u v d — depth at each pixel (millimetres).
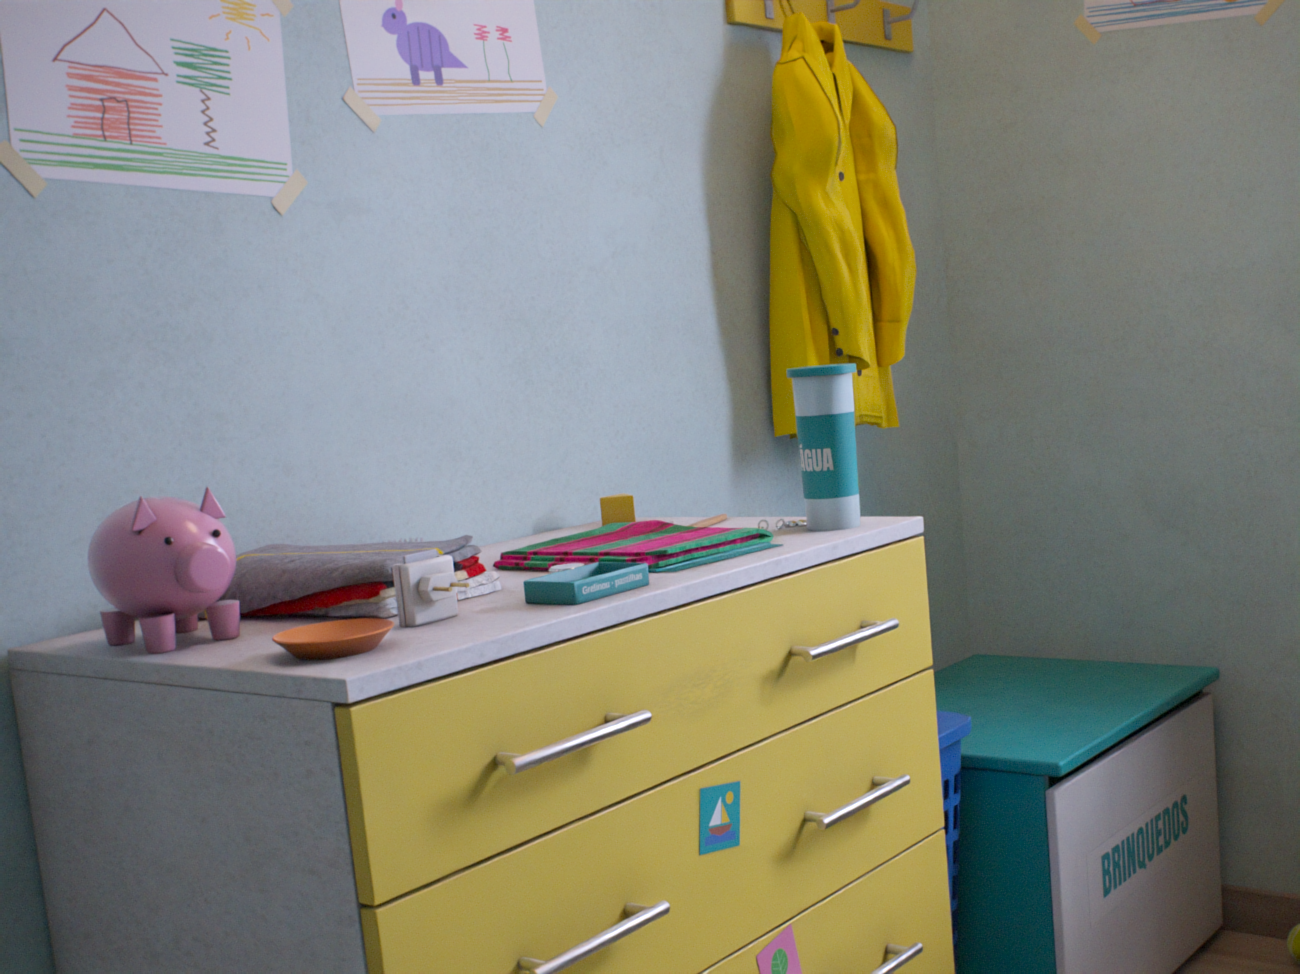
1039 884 2098
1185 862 2426
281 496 1625
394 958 1160
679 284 2132
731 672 1479
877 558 1680
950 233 2682
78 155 1442
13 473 1399
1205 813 2489
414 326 1764
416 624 1312
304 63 1640
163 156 1511
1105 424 2575
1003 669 2609
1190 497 2511
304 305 1645
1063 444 2624
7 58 1388
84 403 1451
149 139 1499
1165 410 2512
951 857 2074
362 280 1705
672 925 1415
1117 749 2232
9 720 1399
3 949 1398
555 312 1943
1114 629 2625
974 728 2254
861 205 2268
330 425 1674
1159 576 2563
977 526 2743
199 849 1261
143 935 1331
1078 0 2486
